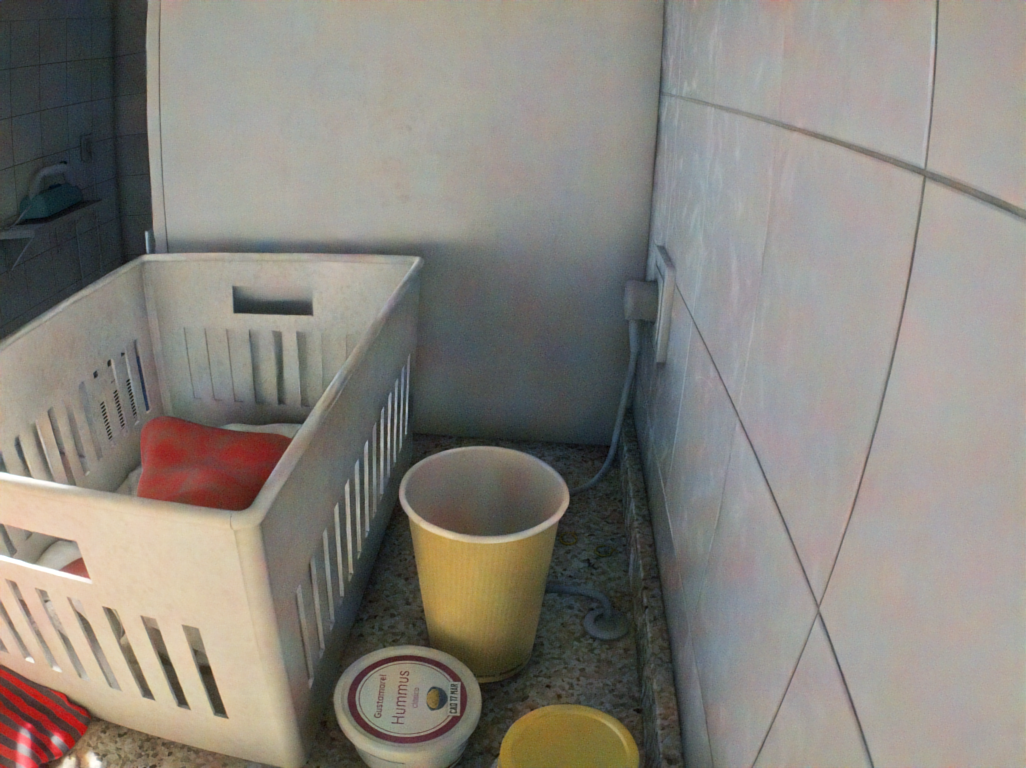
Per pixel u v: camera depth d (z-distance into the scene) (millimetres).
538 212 747
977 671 126
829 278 244
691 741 384
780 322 302
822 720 208
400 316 647
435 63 687
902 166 184
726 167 407
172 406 814
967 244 147
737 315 378
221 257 740
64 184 1792
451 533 437
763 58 321
